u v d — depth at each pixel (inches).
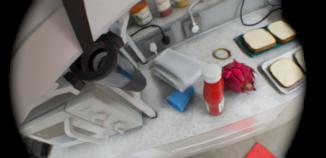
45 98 9.17
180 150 28.05
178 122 17.90
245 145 39.10
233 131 23.07
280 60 15.77
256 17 22.21
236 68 14.94
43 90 3.19
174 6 25.12
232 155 39.17
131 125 18.59
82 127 16.71
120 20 4.67
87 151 21.27
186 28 23.42
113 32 5.45
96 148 20.89
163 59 22.08
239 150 39.08
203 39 24.61
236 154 38.83
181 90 17.27
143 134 19.01
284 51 16.66
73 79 4.74
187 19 22.78
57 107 14.53
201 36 25.28
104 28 3.88
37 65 2.68
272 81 15.46
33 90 2.89
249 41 18.81
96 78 4.57
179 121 17.92
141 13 22.76
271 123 27.06
